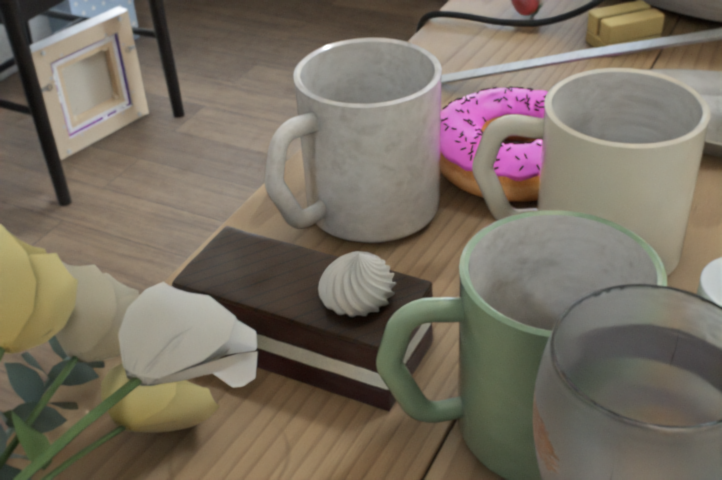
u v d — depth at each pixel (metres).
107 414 0.462
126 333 0.365
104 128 2.156
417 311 0.384
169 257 1.799
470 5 0.823
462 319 0.390
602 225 0.410
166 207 1.931
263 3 2.725
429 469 0.432
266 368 0.479
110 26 2.069
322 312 0.452
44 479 0.382
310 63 0.547
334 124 0.509
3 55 2.398
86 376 0.443
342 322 0.445
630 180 0.466
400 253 0.552
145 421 0.416
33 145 2.150
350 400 0.462
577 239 0.420
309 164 0.542
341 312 0.445
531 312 0.448
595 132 0.539
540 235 0.422
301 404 0.461
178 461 0.437
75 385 0.478
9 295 0.338
